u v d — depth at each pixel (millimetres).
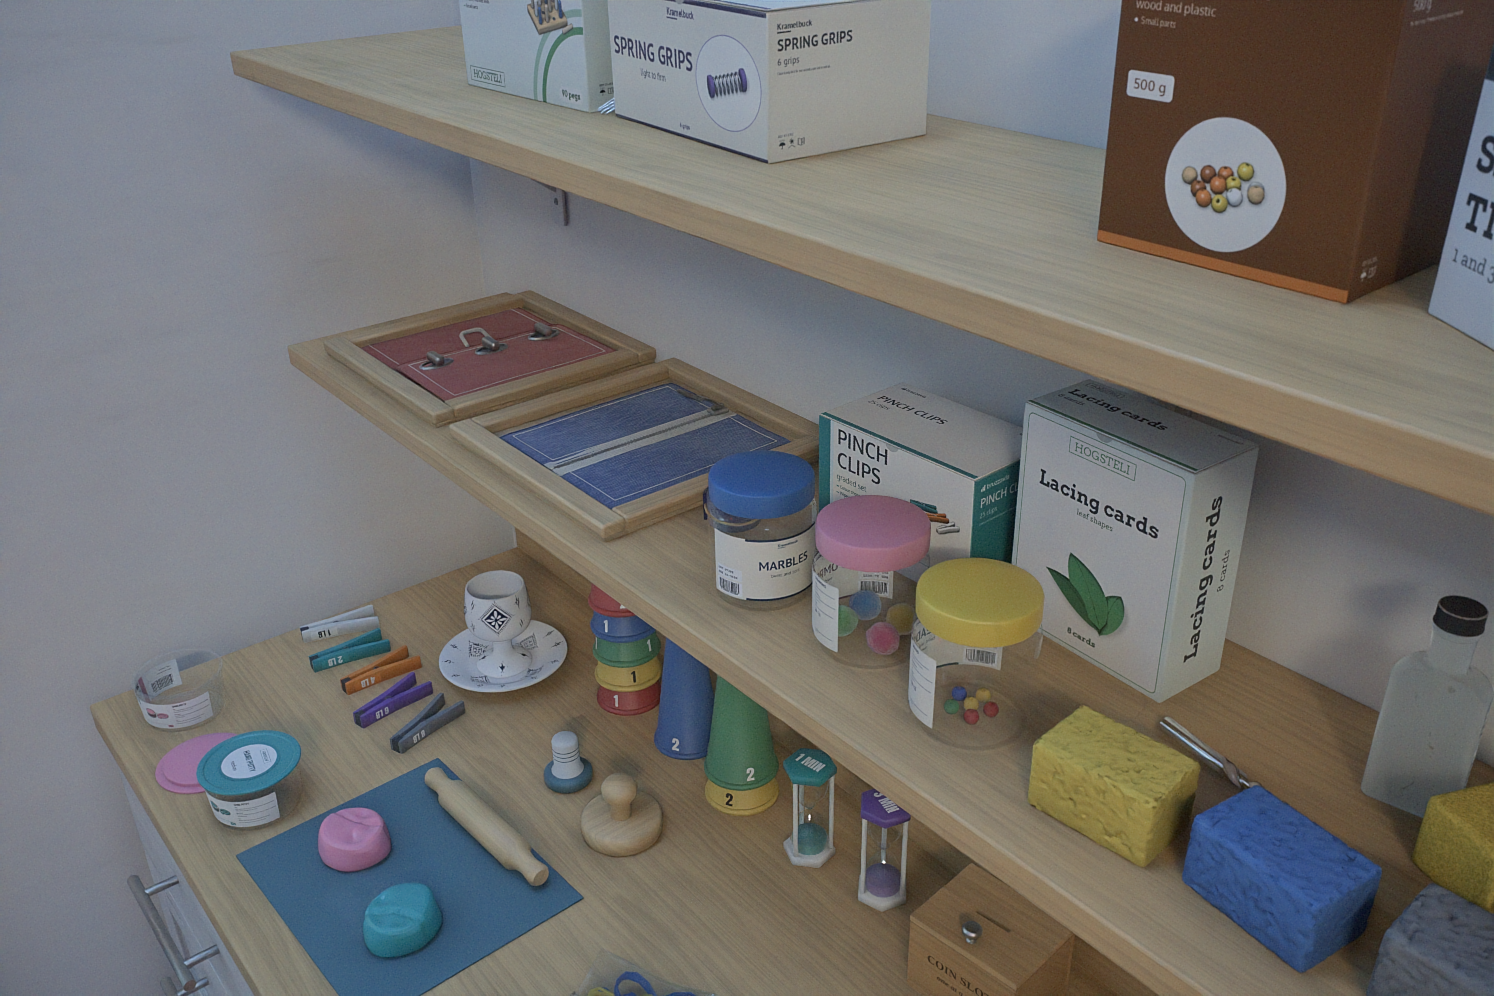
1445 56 533
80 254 1280
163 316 1351
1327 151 539
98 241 1286
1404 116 529
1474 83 559
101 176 1267
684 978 1060
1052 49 831
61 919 1522
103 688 1454
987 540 889
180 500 1433
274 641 1510
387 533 1615
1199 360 502
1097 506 795
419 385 1266
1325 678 816
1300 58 536
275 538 1522
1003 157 803
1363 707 794
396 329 1376
